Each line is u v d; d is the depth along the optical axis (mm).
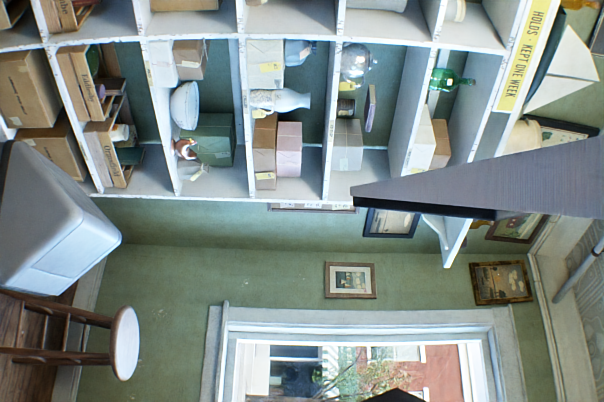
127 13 1612
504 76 1606
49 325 2454
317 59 2000
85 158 1972
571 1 1690
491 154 2034
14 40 1532
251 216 2834
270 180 2104
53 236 1063
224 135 2099
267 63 1644
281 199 2165
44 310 2117
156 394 2482
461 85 2026
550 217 2804
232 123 2171
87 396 2435
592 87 2023
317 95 2150
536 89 1793
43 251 1067
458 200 68
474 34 1578
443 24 1605
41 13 1432
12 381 1994
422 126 1989
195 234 2986
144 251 3061
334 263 3013
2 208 1068
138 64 2010
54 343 2499
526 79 1608
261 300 2881
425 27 1583
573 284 2660
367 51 1729
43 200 1075
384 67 2022
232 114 2181
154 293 2877
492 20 1631
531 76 1669
